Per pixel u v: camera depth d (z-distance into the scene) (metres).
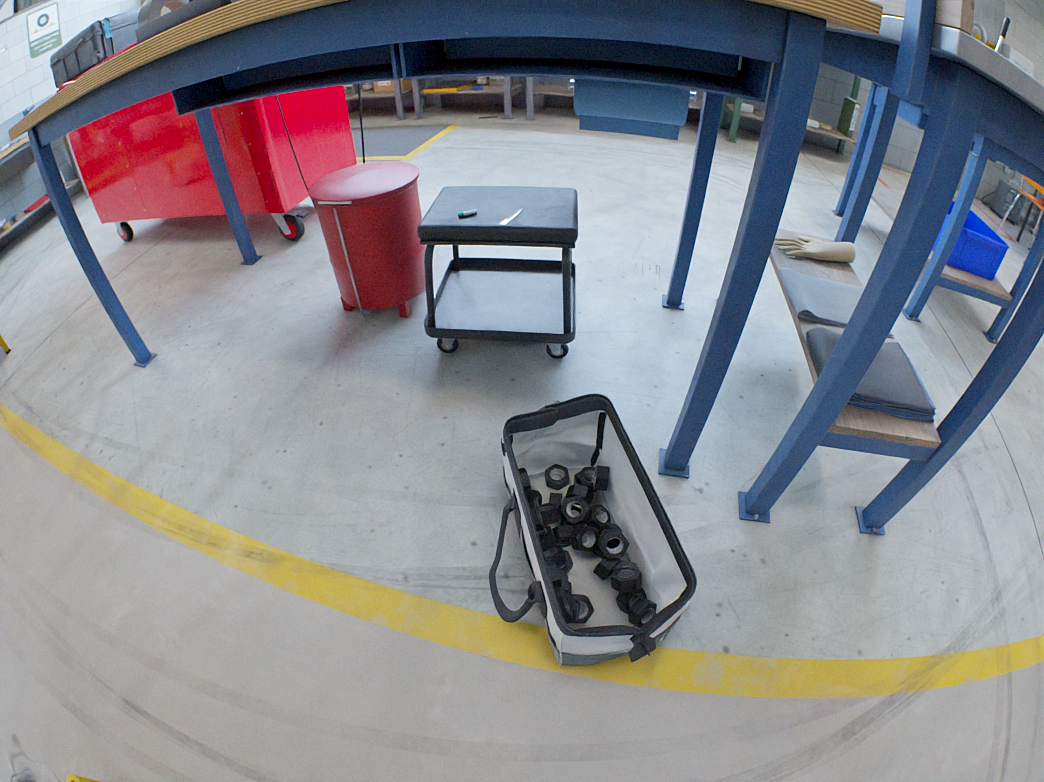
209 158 1.360
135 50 0.476
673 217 1.876
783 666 0.638
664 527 0.646
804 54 0.382
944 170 0.344
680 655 0.677
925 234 0.402
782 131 0.454
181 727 0.546
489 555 0.830
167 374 1.214
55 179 0.784
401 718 0.613
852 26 0.323
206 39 0.507
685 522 0.865
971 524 0.770
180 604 0.721
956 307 1.438
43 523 0.805
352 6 0.462
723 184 2.221
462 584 0.788
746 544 0.819
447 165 2.413
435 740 0.589
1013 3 1.257
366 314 1.389
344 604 0.754
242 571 0.787
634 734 0.588
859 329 0.524
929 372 1.156
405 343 1.281
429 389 1.148
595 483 0.839
